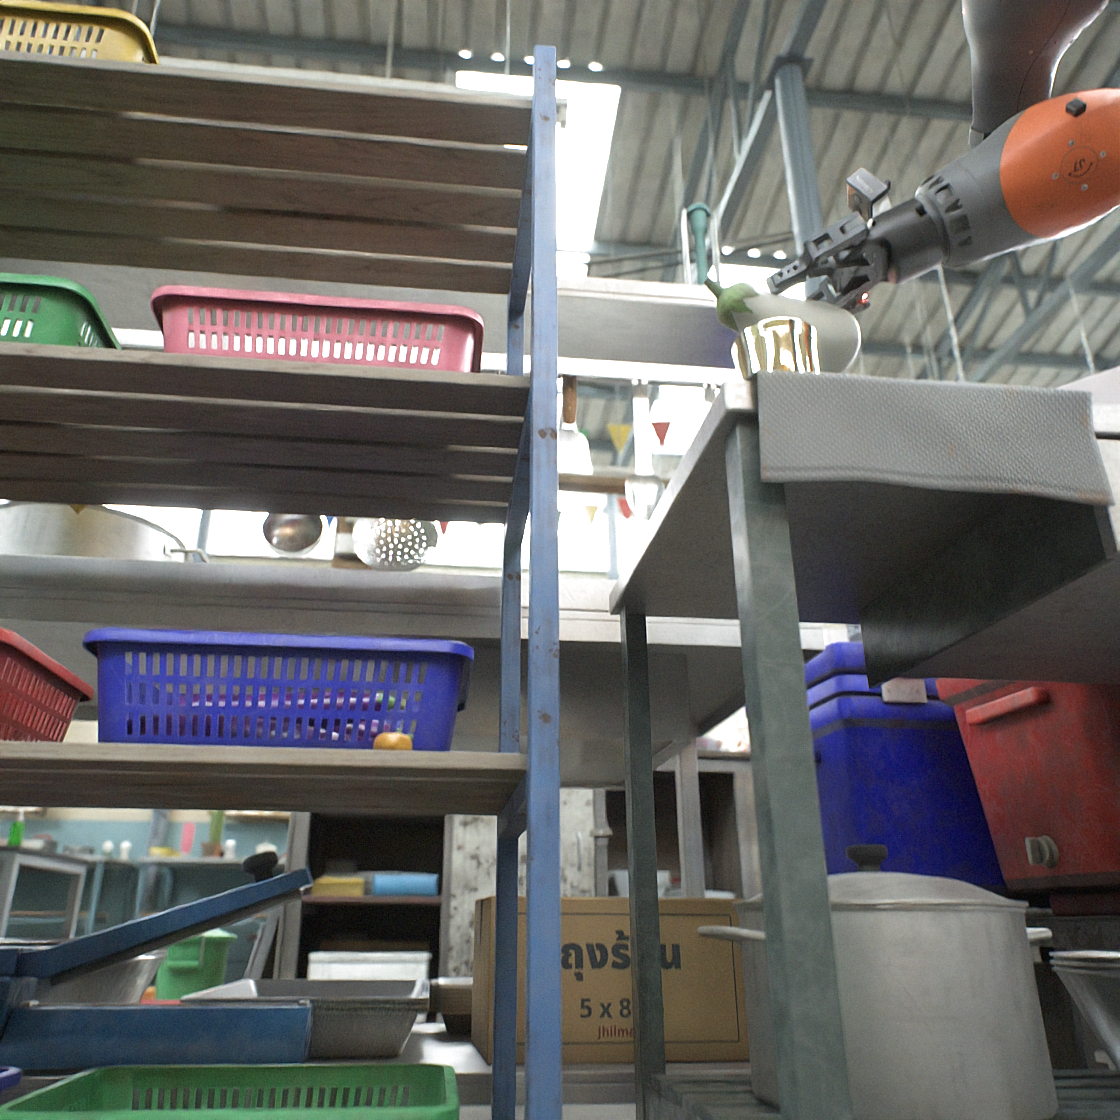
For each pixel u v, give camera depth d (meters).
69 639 1.375
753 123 4.447
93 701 1.753
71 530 1.403
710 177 5.332
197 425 0.978
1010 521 0.871
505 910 1.042
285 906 2.695
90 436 1.001
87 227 1.230
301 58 5.215
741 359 0.848
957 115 5.426
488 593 1.276
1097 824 1.263
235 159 1.120
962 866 1.653
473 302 1.499
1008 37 0.868
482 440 1.005
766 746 0.640
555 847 0.713
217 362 0.879
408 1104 0.908
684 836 1.752
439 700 0.837
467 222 1.218
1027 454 0.736
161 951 1.382
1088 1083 0.895
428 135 1.085
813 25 3.891
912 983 0.720
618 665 1.414
